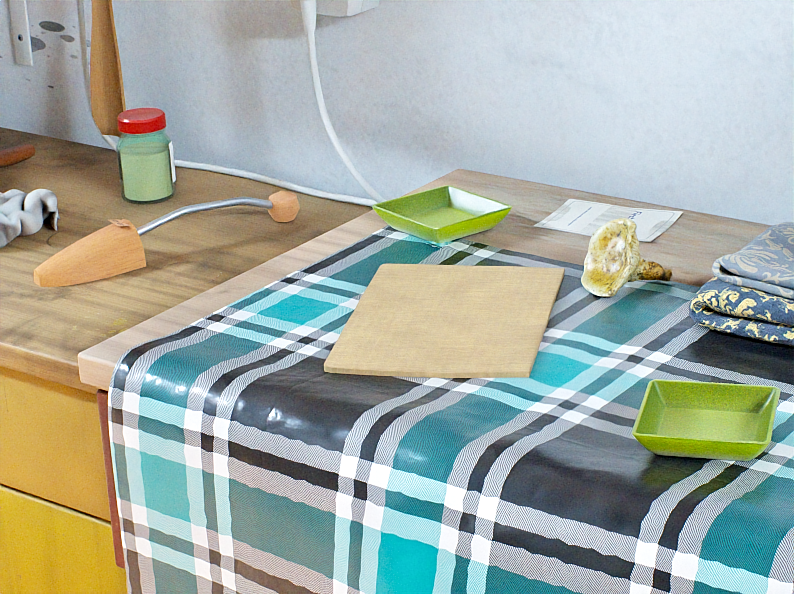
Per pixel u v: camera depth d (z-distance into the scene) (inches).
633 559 47.73
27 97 87.04
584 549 48.43
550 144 71.21
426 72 73.48
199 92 80.73
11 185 79.70
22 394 65.77
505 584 49.75
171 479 56.88
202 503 56.37
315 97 77.11
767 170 66.29
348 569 52.95
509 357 56.06
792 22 63.98
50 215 76.09
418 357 56.51
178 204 76.59
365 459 52.28
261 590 55.67
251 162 80.27
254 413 54.55
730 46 65.60
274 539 54.77
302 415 53.74
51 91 85.99
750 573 46.05
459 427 52.16
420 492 51.22
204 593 57.59
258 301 61.49
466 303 59.97
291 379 55.49
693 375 54.97
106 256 69.57
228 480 55.39
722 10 65.34
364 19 74.40
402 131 75.07
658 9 66.76
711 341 57.04
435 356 56.51
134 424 57.18
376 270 63.53
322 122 77.31
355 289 62.04
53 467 66.05
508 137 72.21
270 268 64.22
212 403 55.38
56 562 67.67
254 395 54.87
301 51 76.77
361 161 76.77
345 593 53.19
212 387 55.62
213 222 74.49
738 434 50.90
